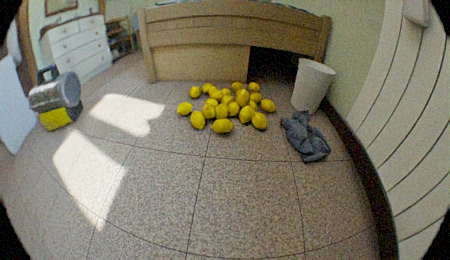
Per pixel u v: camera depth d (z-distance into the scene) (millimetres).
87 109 670
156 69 881
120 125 566
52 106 400
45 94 331
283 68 1277
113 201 300
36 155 289
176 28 671
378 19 211
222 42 719
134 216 284
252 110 590
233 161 458
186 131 558
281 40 672
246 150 495
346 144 496
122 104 708
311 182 388
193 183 390
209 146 504
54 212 164
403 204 98
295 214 313
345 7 377
